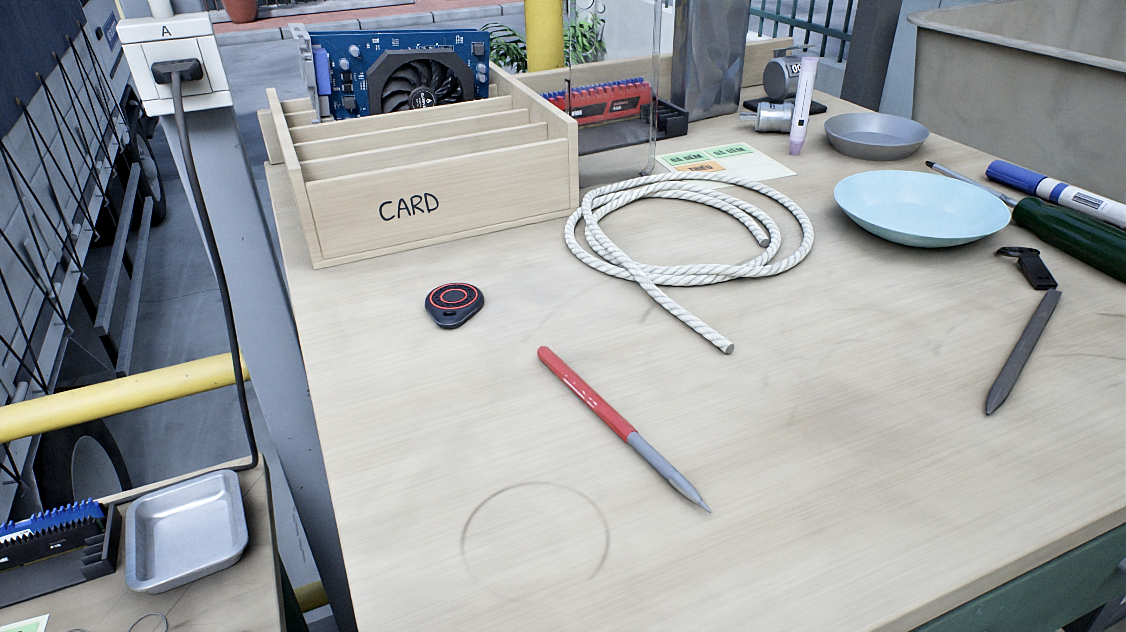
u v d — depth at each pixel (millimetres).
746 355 399
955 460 328
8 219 1941
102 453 2261
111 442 2324
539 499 314
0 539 709
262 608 667
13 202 2006
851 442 339
